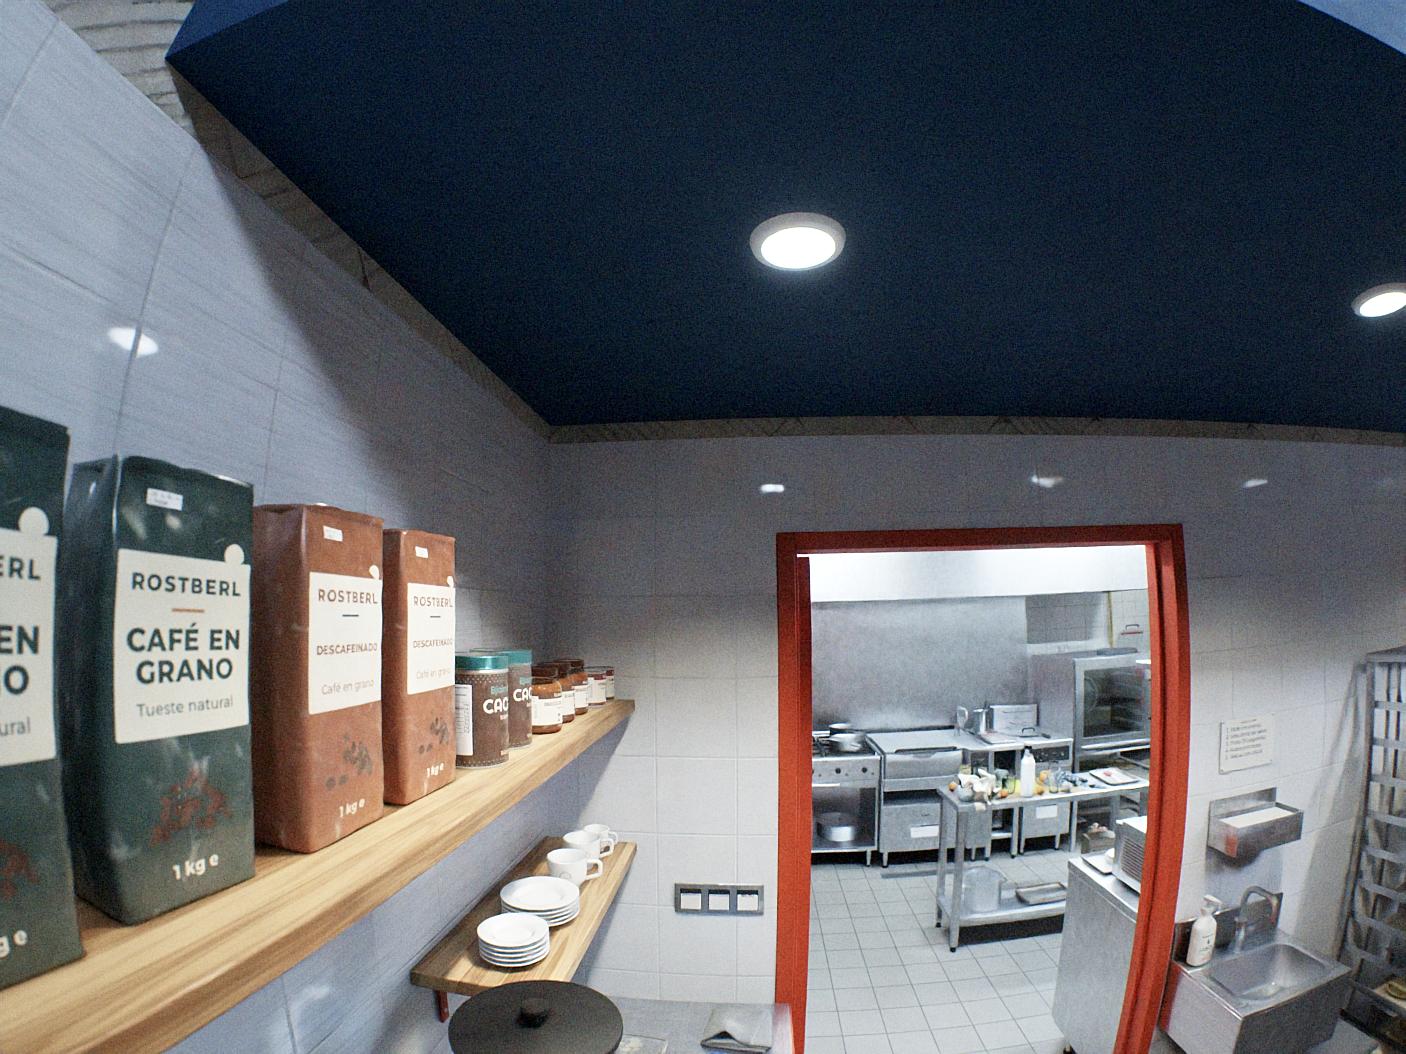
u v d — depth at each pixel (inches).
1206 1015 41.01
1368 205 19.96
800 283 36.11
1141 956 52.56
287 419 25.23
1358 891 47.03
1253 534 55.80
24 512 8.54
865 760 166.06
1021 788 117.49
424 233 29.55
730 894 55.94
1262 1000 36.84
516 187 26.55
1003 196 26.38
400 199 26.49
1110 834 118.05
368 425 31.92
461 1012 22.73
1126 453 58.62
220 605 14.41
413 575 24.88
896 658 201.60
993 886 116.24
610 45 18.66
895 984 103.08
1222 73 16.00
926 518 59.79
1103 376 48.13
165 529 12.79
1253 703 53.21
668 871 57.15
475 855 42.14
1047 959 102.96
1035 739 166.26
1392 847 47.07
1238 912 49.05
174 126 16.50
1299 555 54.75
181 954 9.65
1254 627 54.39
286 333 24.81
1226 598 55.26
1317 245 24.67
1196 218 25.33
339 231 28.06
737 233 30.97
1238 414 54.95
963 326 40.87
